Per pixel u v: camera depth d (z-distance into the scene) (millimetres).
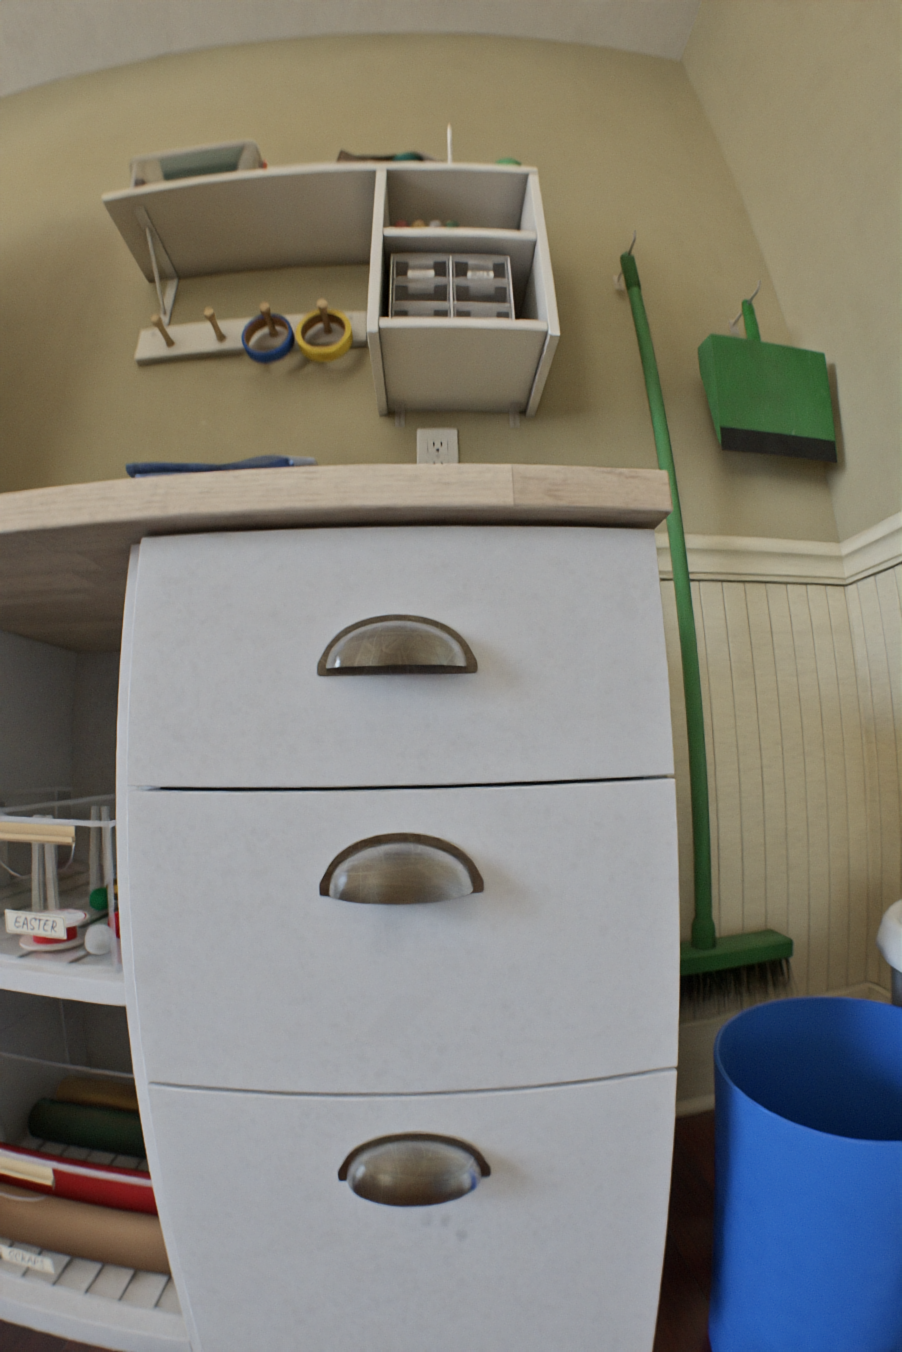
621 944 314
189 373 832
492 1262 279
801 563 828
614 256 913
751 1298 272
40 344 829
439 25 1002
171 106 939
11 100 944
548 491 329
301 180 693
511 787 325
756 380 785
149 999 294
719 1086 353
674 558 738
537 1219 285
